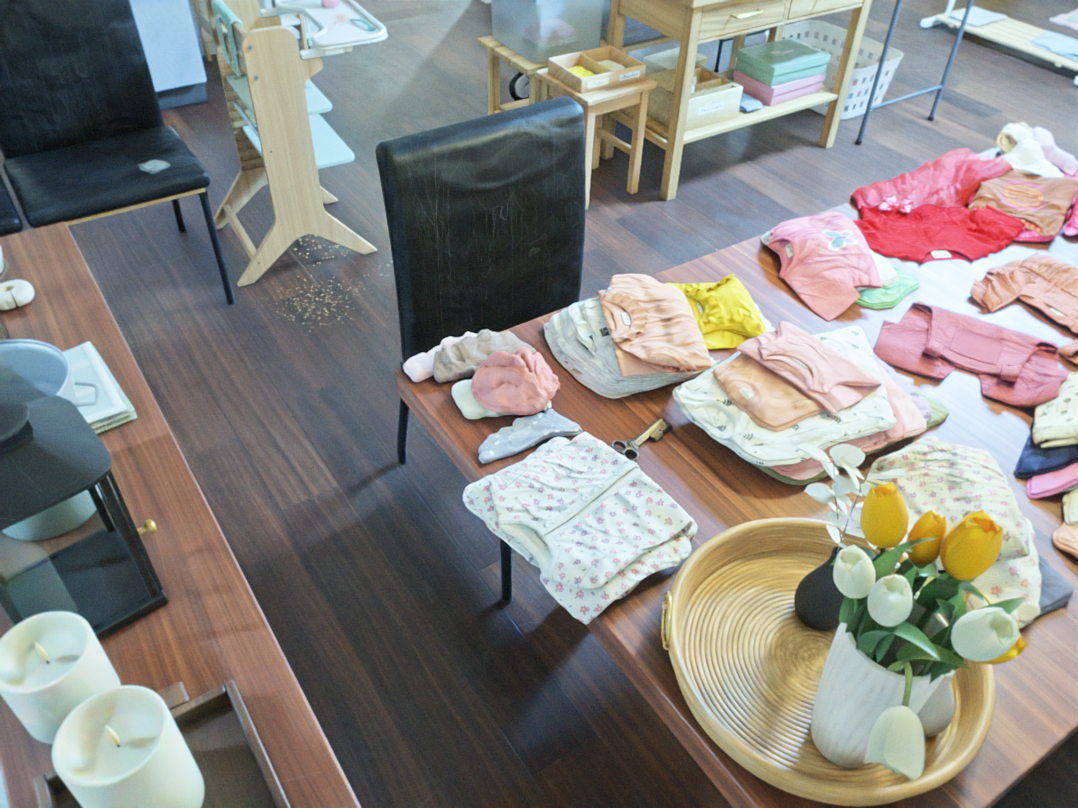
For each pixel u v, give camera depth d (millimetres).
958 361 1509
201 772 664
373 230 3220
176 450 927
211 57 4410
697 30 3023
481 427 1366
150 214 3260
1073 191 1887
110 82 2619
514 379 1345
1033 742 1002
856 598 812
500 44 3556
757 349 1369
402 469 2325
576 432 1356
